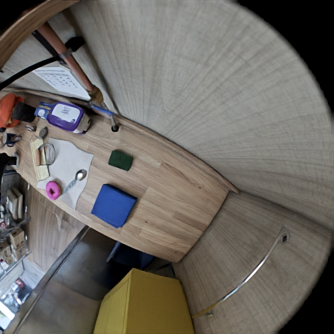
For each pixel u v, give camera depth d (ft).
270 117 0.215
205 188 1.723
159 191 1.753
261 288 0.372
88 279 2.141
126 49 0.298
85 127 1.520
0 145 1.549
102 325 0.850
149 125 1.288
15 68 0.401
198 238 1.877
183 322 0.709
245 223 1.118
